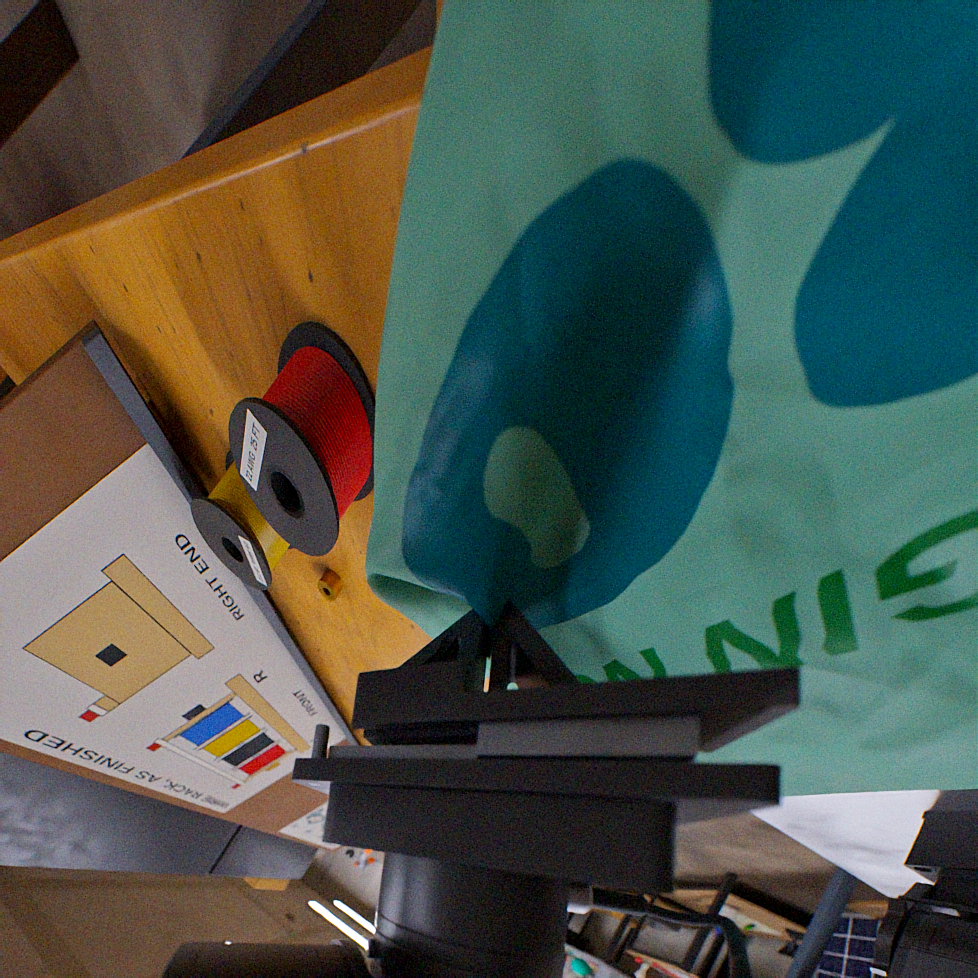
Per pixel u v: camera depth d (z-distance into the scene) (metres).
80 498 0.207
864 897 1.466
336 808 0.089
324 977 0.074
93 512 0.214
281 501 0.155
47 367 0.165
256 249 0.114
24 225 0.907
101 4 0.543
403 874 0.085
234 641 0.336
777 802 0.050
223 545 0.215
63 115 0.680
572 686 0.065
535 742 0.069
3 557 0.214
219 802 0.587
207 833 0.759
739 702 0.054
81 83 0.629
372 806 0.085
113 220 0.129
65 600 0.247
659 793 0.056
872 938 1.503
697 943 1.865
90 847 0.541
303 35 0.245
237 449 0.142
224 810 0.619
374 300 0.109
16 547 0.213
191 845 0.735
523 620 0.097
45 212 0.852
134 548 0.239
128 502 0.218
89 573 0.240
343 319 0.118
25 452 0.183
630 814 0.061
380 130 0.083
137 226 0.126
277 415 0.119
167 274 0.135
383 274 0.103
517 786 0.067
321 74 0.262
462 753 0.081
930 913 0.277
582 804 0.064
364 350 0.122
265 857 1.034
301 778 0.092
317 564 0.244
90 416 0.183
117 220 0.128
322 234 0.103
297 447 0.126
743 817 1.436
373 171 0.088
